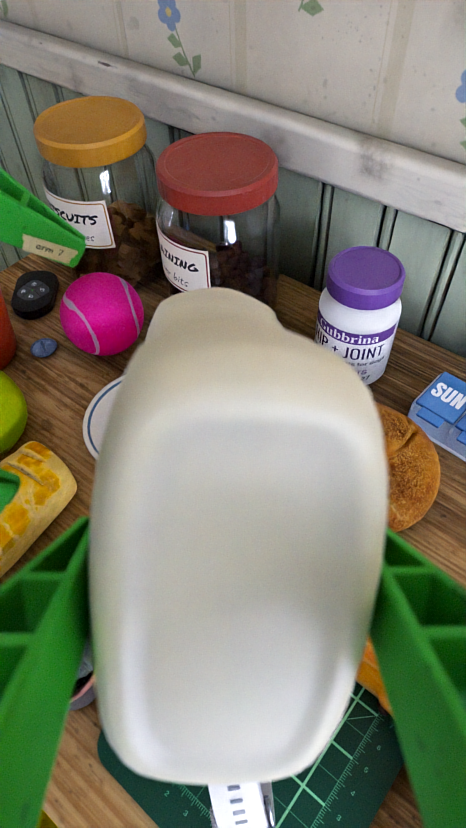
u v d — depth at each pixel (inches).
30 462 14.13
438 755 2.43
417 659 2.68
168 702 3.18
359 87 15.65
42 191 29.59
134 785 11.07
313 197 18.66
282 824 10.62
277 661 3.16
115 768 11.26
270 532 2.89
